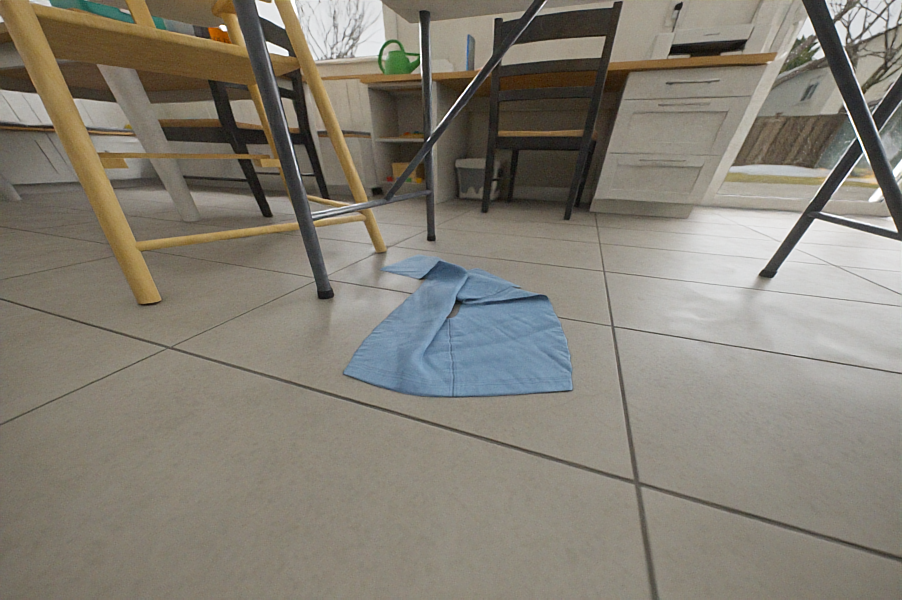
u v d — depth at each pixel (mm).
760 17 1331
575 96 1160
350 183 782
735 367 430
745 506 257
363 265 789
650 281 724
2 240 934
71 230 1062
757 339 498
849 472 287
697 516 249
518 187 2055
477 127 1940
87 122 2241
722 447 310
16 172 1775
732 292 673
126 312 540
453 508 251
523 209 1666
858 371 427
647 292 665
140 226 1135
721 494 266
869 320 566
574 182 1320
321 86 678
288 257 837
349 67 1974
